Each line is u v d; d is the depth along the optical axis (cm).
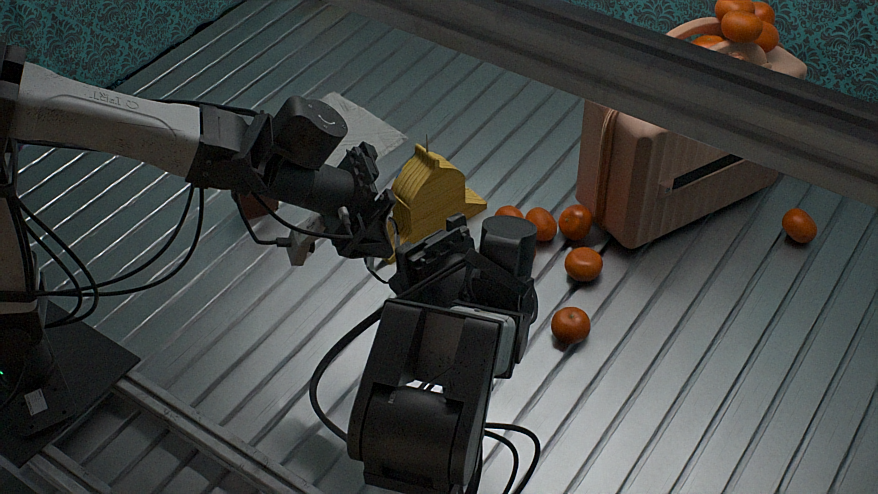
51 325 119.2
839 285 140.4
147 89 175.9
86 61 170.2
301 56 182.1
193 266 144.5
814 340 131.9
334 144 106.7
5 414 122.1
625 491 117.9
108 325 136.8
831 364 129.0
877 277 139.7
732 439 121.3
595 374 128.8
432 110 169.6
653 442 122.6
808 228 141.6
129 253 146.7
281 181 108.4
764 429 123.6
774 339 132.2
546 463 119.5
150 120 101.3
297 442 122.5
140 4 175.2
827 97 27.9
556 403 125.7
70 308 139.2
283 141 106.0
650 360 130.2
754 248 144.3
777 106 27.7
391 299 76.2
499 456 120.3
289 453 121.5
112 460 121.2
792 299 137.2
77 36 166.5
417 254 106.9
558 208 153.2
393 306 75.4
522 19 31.1
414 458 71.0
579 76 31.0
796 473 117.7
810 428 123.5
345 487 117.8
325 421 84.1
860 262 141.9
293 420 124.8
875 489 115.9
